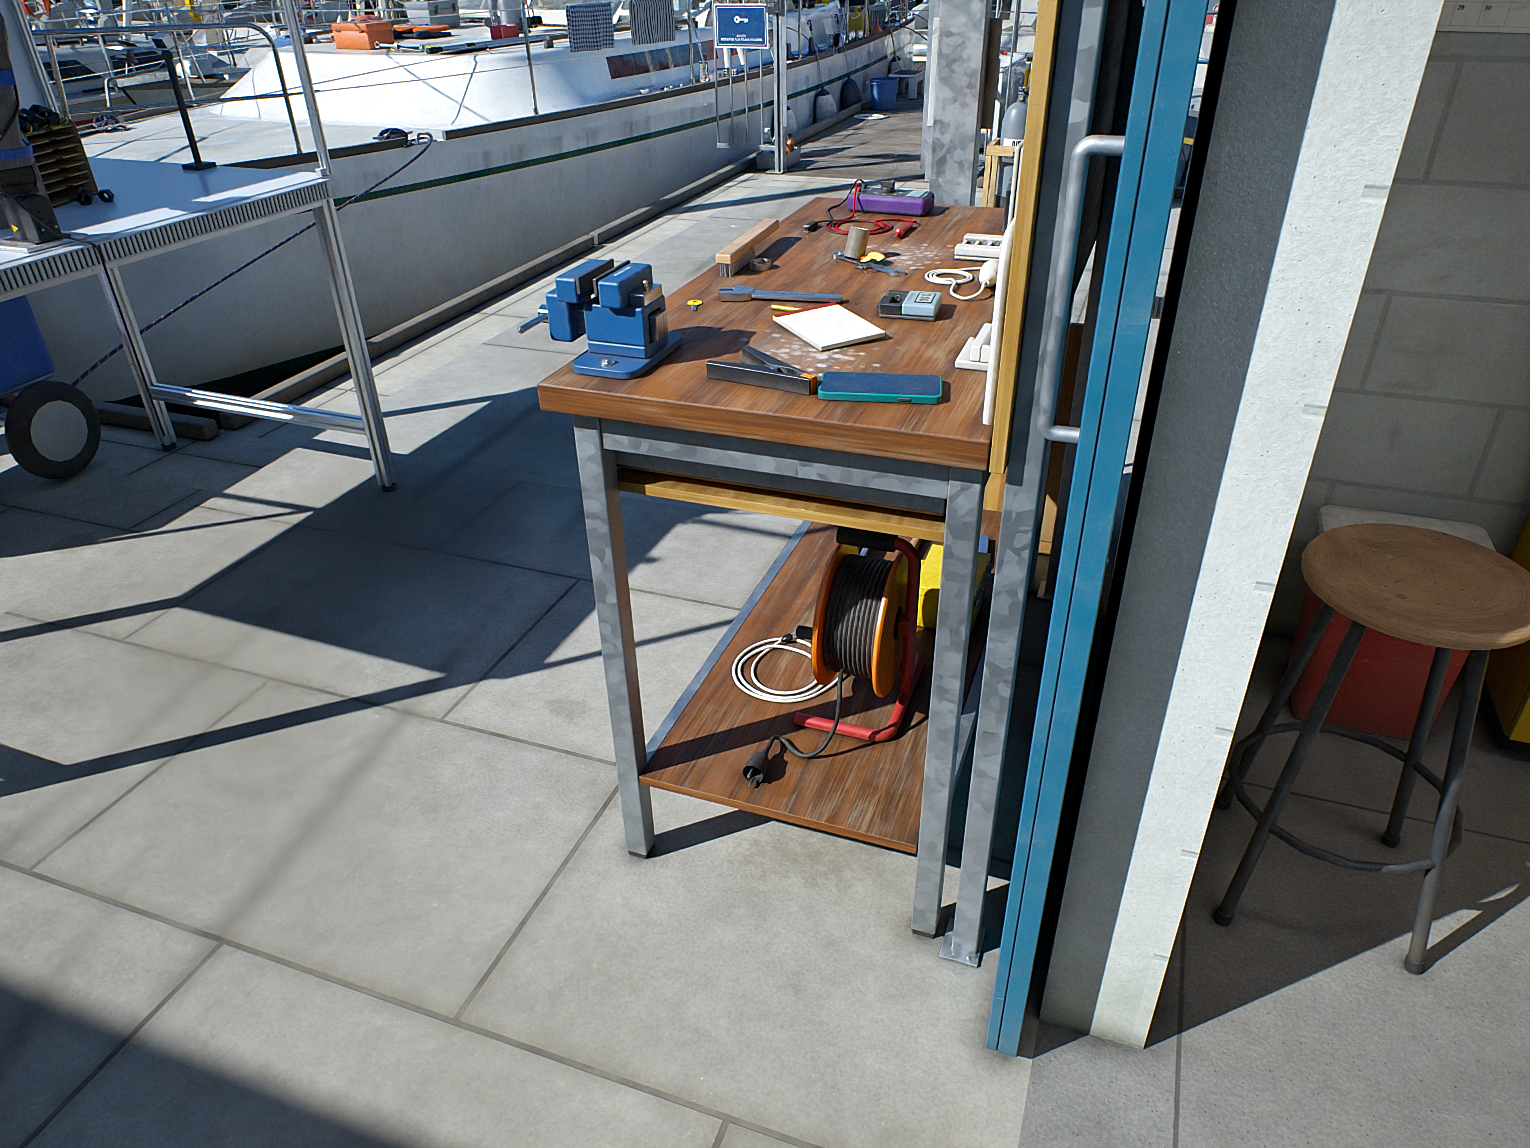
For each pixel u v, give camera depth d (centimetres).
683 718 186.8
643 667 233.6
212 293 518.9
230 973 165.7
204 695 227.5
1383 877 178.6
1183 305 98.5
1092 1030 153.5
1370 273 196.7
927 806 154.5
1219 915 170.1
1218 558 110.0
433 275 614.4
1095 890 139.4
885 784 171.5
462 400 371.7
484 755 209.2
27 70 281.6
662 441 138.5
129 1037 156.3
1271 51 86.2
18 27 277.3
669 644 241.0
